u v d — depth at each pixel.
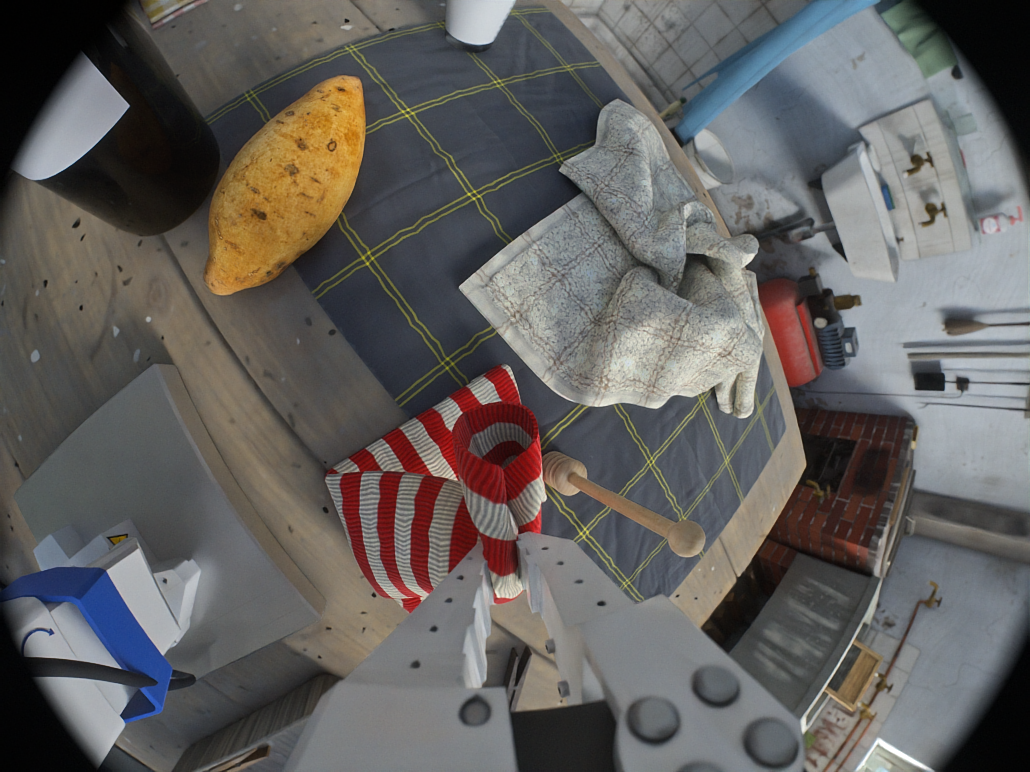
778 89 0.765
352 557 0.151
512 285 0.169
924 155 0.483
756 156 1.054
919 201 0.596
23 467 0.066
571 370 0.184
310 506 0.143
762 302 1.285
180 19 0.071
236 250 0.095
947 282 0.650
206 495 0.108
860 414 1.343
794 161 0.933
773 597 1.165
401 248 0.151
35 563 0.065
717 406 0.242
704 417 0.236
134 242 0.096
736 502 0.264
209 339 0.120
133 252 0.096
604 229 0.187
